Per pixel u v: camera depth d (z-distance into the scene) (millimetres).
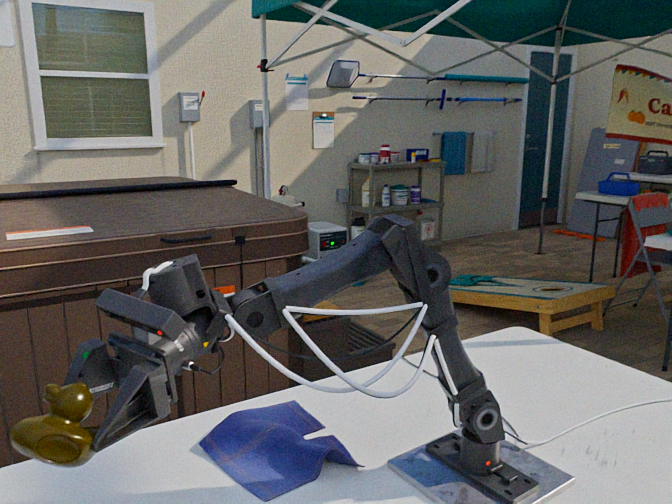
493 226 6708
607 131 4991
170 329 654
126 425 655
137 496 918
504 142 6532
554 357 1447
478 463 932
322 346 2747
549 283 3879
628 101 4764
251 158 4932
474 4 4540
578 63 6940
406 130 5757
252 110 4781
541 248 5714
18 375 1876
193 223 2155
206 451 1025
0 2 3774
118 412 628
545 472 957
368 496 918
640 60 6335
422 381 1316
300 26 4933
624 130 4856
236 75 4718
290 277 793
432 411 1182
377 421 1144
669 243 2784
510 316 3929
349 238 5587
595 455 1029
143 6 4230
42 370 1913
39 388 1919
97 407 2035
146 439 1080
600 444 1064
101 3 4079
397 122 5679
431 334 842
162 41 4360
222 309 746
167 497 916
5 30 3818
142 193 2821
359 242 808
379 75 5355
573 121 7103
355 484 948
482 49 6081
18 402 1892
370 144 5559
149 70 4338
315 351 722
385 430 1111
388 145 5312
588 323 3797
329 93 5211
